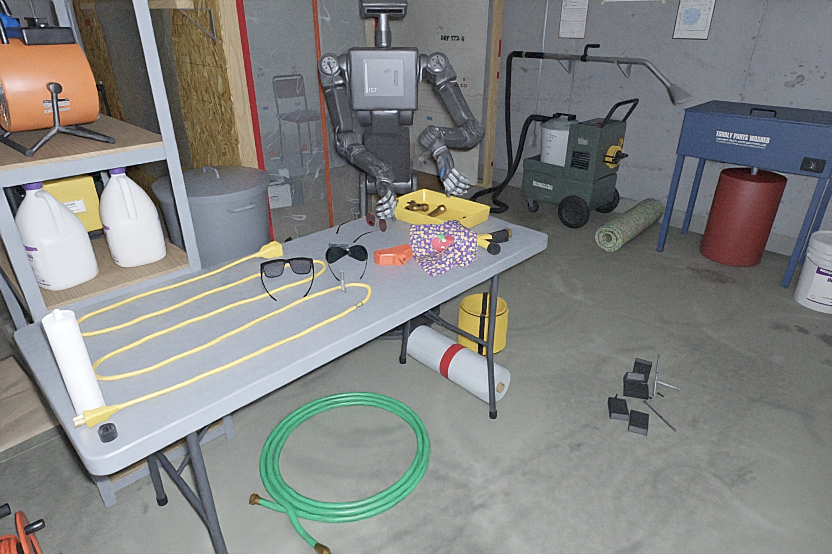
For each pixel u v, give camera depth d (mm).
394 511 1701
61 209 1465
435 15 4578
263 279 1548
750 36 3266
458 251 1656
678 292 3039
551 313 2824
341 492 1768
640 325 2717
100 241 1805
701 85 3541
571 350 2514
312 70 5778
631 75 3839
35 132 1583
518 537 1617
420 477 1802
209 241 2482
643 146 3941
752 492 1770
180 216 1576
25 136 1532
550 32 4167
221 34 2724
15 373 2346
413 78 2135
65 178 1658
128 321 1337
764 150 2931
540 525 1655
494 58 4323
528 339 2599
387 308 1398
